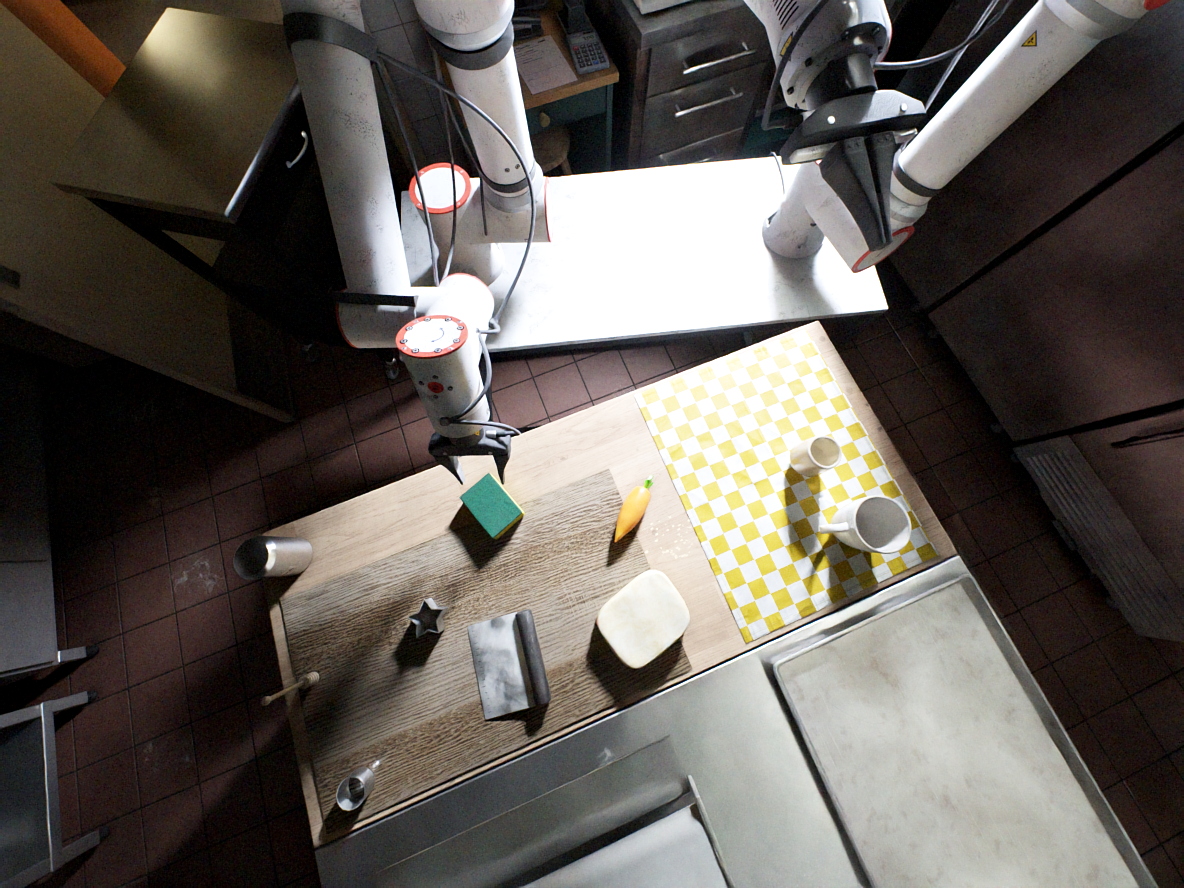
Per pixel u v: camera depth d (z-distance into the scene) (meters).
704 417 0.819
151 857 1.377
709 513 0.771
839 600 0.732
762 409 0.822
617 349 1.846
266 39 1.076
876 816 0.651
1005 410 1.566
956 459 1.714
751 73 1.337
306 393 1.794
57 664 1.414
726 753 0.675
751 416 0.819
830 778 0.664
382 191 0.495
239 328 1.593
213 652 1.535
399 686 0.698
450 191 0.772
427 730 0.682
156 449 1.733
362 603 0.731
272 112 1.013
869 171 0.341
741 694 0.696
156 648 1.539
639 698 0.695
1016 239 1.338
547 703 0.691
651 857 0.529
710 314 0.943
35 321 0.961
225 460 1.720
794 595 0.734
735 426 0.814
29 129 1.057
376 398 1.788
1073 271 1.235
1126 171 1.115
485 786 0.664
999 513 1.658
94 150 0.985
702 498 0.778
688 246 0.989
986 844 0.641
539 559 0.750
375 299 0.520
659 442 0.806
